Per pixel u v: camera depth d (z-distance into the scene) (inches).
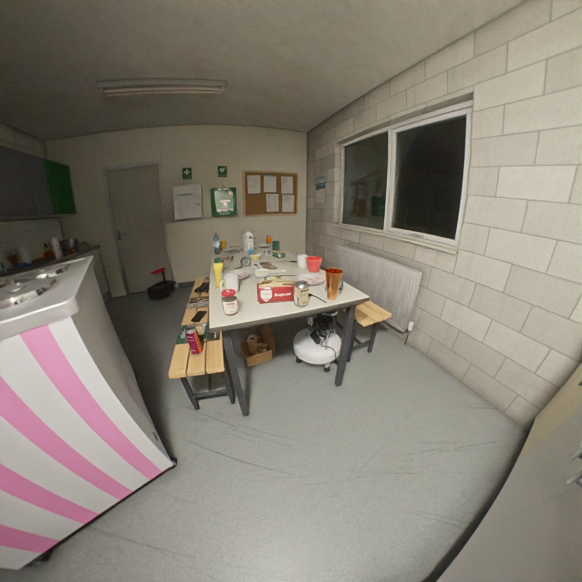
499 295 37.33
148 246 104.98
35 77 25.55
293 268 58.38
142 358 57.47
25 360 10.54
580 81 13.24
